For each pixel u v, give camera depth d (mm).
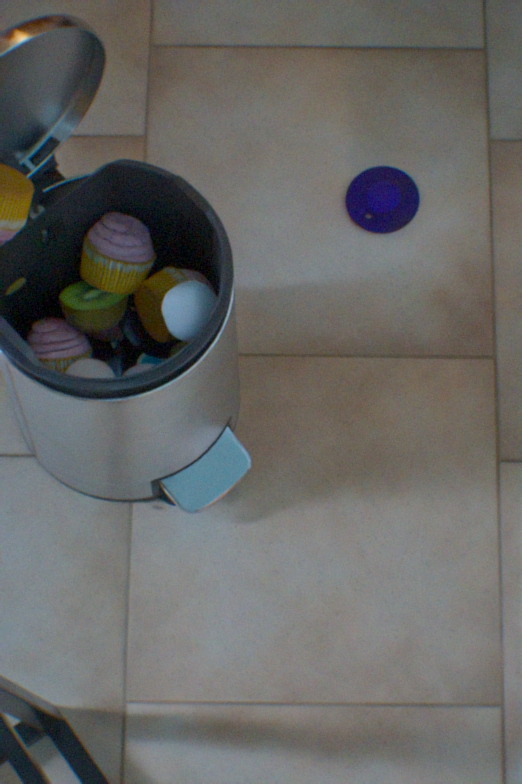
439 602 1917
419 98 2100
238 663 1898
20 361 1695
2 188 1685
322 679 1893
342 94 2102
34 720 1805
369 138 2085
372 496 1953
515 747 1868
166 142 2085
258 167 2074
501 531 1941
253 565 1931
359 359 2002
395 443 1972
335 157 2077
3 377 1998
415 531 1941
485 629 1908
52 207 1737
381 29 2129
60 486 1959
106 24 2134
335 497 1953
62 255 1824
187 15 2137
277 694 1888
